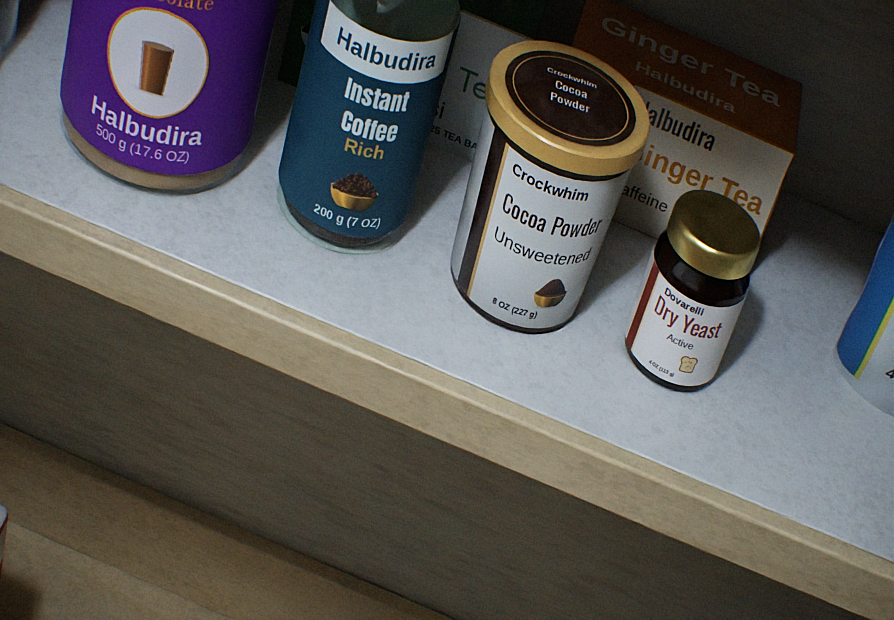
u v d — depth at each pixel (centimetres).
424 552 131.9
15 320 129.7
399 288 93.6
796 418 95.5
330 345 89.4
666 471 89.7
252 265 91.5
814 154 109.2
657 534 126.4
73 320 128.5
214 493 133.6
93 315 127.8
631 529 126.7
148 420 131.5
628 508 90.3
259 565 134.0
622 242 101.9
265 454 130.7
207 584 136.2
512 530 129.1
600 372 93.5
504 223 90.4
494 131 89.2
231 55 89.5
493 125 89.3
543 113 88.5
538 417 89.8
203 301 89.8
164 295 90.1
